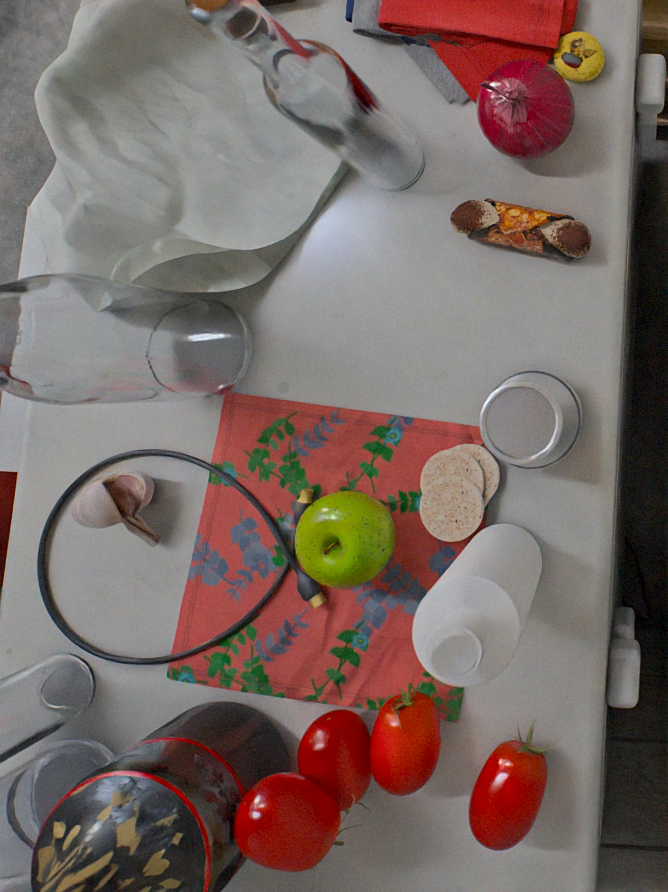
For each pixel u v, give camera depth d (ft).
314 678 1.954
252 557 1.991
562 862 1.901
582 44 2.066
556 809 1.915
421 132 2.117
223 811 1.621
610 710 2.663
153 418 2.042
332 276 2.076
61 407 2.050
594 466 2.007
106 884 1.432
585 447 2.013
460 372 2.041
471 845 1.909
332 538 1.802
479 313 2.058
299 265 2.081
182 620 1.976
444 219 2.088
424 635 1.417
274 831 1.588
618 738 3.189
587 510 1.995
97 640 1.980
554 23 2.073
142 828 1.520
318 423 2.027
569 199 2.088
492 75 1.943
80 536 2.011
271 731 1.905
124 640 1.979
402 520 1.995
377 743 1.781
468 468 1.969
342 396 2.040
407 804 1.922
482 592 1.430
